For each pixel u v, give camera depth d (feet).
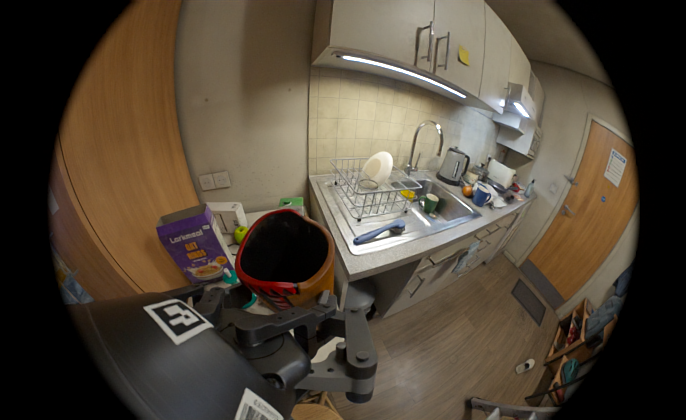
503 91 1.916
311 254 0.663
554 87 1.871
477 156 4.151
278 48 1.588
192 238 1.218
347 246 1.609
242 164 2.367
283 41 1.545
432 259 2.118
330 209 2.091
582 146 1.584
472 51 1.367
